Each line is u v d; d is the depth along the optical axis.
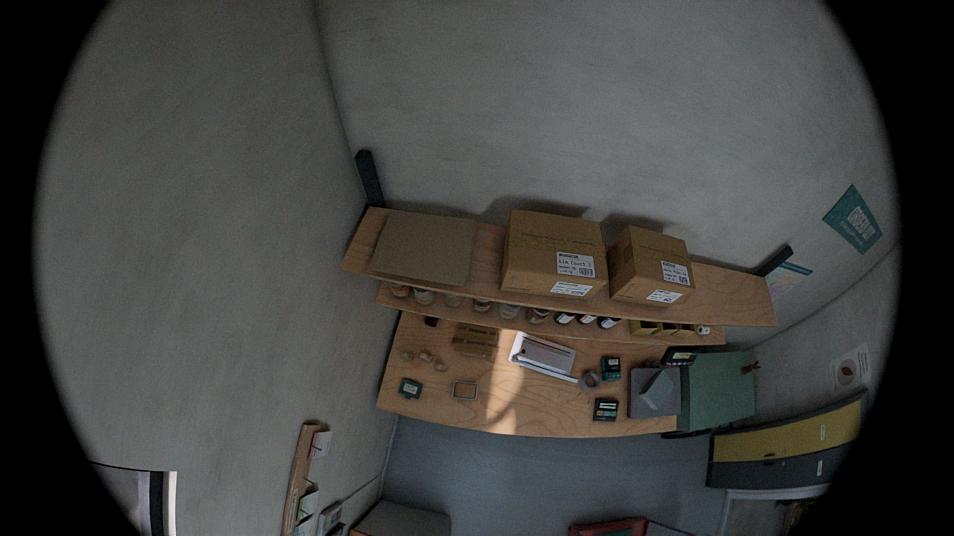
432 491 1.538
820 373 0.716
